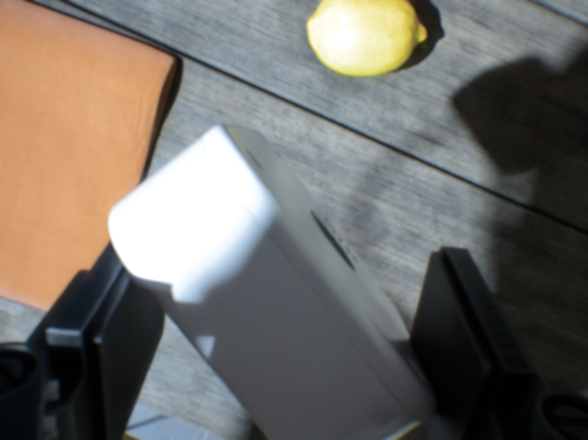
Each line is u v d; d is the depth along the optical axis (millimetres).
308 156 350
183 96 346
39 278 355
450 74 342
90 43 329
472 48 339
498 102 344
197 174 87
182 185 88
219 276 88
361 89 344
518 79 342
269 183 90
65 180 349
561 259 357
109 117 337
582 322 363
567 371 368
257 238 87
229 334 89
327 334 89
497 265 358
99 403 82
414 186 352
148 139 344
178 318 89
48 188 350
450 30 338
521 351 81
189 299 89
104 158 345
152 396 375
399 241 357
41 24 328
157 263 88
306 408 91
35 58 330
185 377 373
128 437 418
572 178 350
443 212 354
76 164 347
